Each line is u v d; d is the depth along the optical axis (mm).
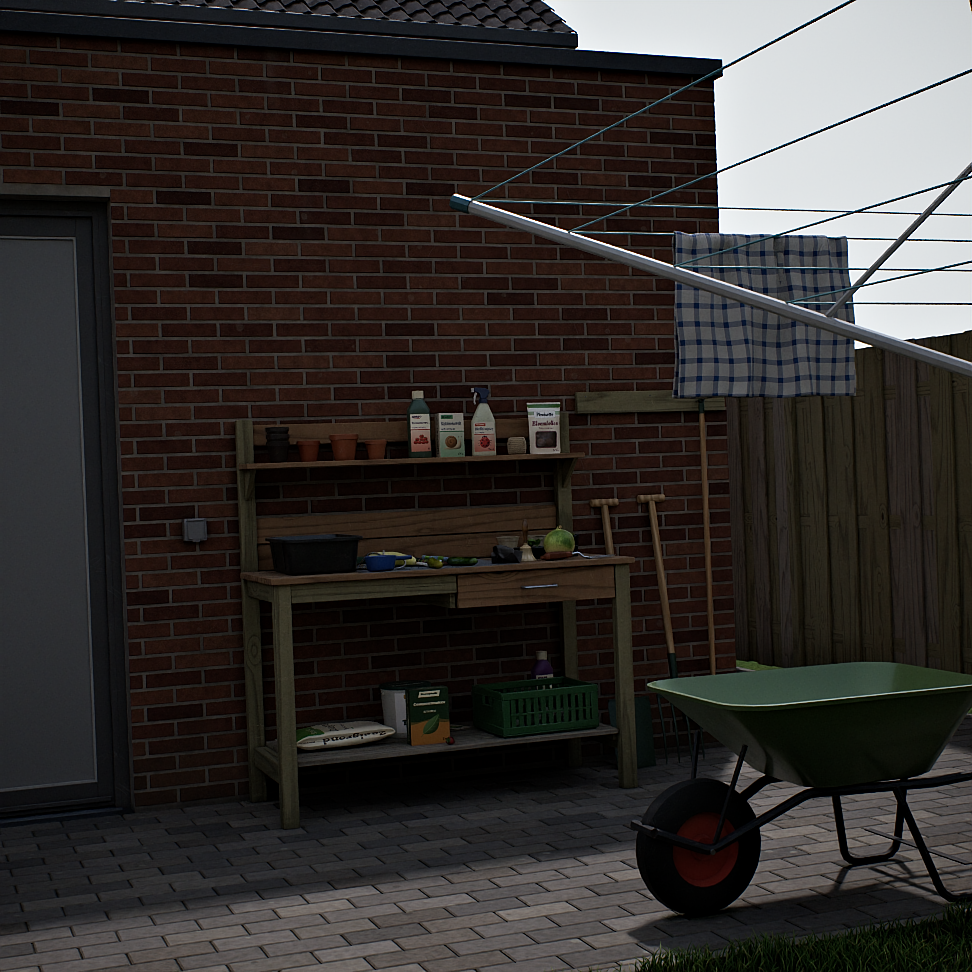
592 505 6421
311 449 5853
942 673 4430
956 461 7245
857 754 4101
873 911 4130
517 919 4187
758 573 8926
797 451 8521
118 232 5763
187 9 14169
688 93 6630
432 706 5681
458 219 6253
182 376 5844
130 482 5772
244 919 4288
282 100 5993
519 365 6336
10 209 5732
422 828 5320
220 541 5888
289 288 6000
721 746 6660
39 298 5801
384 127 6139
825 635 8300
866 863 4627
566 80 6430
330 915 4295
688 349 2984
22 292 5779
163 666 5807
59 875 4862
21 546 5768
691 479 6617
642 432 6534
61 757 5812
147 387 5801
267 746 5858
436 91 6220
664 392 6550
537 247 6370
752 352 3038
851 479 8017
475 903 4359
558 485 6323
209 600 5876
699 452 6636
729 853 4185
